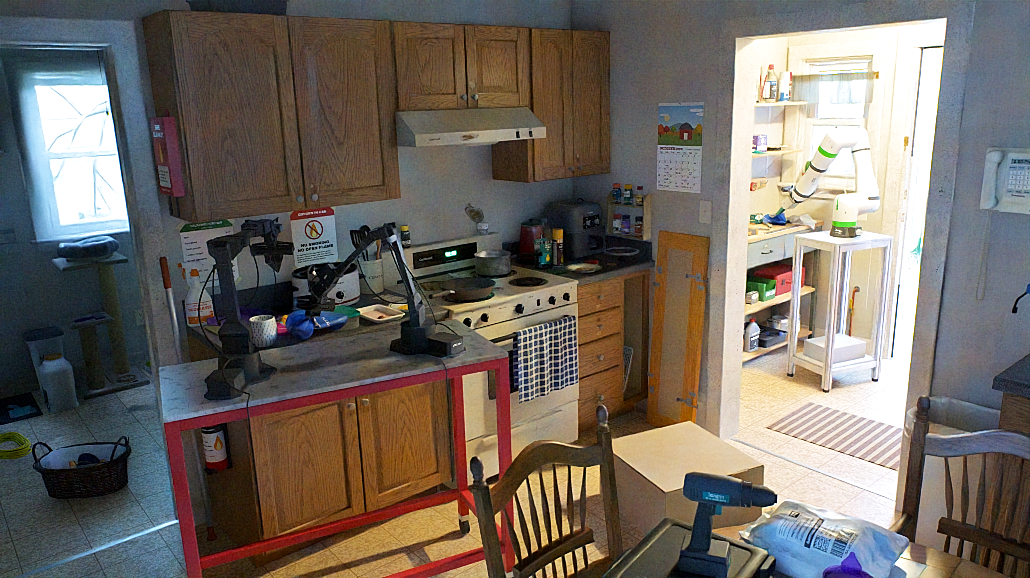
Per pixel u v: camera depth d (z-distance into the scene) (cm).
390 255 363.4
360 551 306.6
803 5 317.6
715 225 369.6
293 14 320.8
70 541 320.1
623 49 396.9
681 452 327.5
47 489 356.1
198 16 267.1
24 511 345.5
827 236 452.4
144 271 301.4
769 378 478.9
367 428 307.1
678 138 379.0
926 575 160.9
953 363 296.7
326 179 309.2
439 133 325.9
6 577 296.5
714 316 380.1
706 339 388.8
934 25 447.6
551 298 356.4
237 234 238.0
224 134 279.9
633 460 321.5
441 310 320.6
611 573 150.6
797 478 353.9
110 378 505.4
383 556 302.7
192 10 287.1
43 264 488.3
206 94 273.4
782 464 367.7
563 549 189.6
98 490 356.1
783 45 517.4
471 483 344.5
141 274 306.3
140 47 285.4
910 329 567.9
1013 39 262.0
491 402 343.4
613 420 423.7
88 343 477.5
